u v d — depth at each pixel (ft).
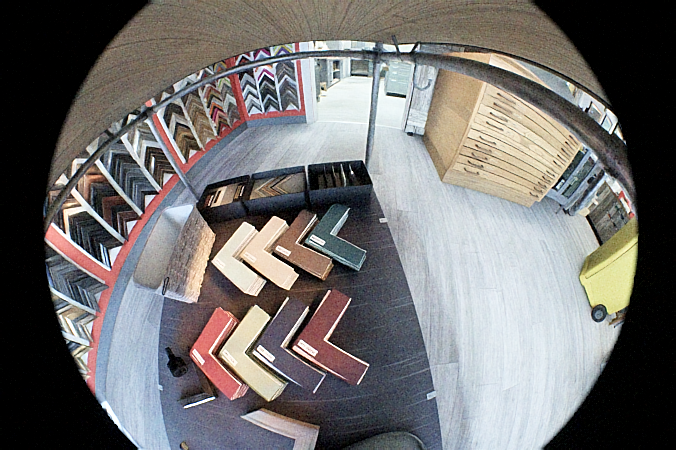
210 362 0.899
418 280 2.398
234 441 0.547
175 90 2.289
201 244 1.524
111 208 1.485
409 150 4.700
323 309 1.297
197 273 1.411
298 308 1.286
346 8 0.312
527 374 1.103
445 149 3.486
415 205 3.310
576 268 2.012
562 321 1.384
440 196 3.501
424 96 4.234
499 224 3.047
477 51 2.295
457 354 1.677
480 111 2.080
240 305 1.387
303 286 1.534
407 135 5.416
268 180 2.134
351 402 0.925
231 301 1.400
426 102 4.387
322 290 1.515
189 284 1.277
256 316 1.213
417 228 2.971
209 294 1.415
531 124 1.708
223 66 3.402
